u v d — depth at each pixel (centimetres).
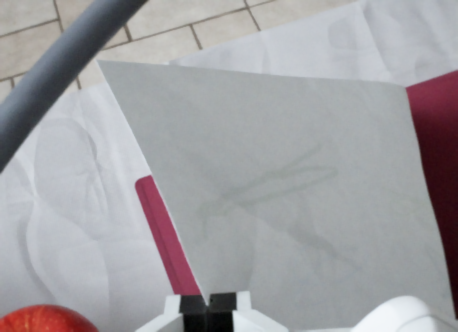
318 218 35.5
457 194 47.6
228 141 34.3
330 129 39.9
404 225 39.4
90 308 45.7
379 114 43.0
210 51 55.8
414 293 37.6
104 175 50.9
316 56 55.0
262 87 38.6
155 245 47.7
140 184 49.9
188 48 164.1
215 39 164.9
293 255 33.6
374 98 43.5
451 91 52.2
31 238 48.7
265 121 37.1
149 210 48.7
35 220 49.4
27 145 52.6
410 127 44.7
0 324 39.7
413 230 39.7
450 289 44.1
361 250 36.5
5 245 48.5
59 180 51.0
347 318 35.3
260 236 32.4
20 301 46.3
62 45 8.2
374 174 40.0
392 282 37.0
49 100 8.0
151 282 46.3
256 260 31.9
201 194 31.0
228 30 166.1
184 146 32.1
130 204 49.5
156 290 46.0
